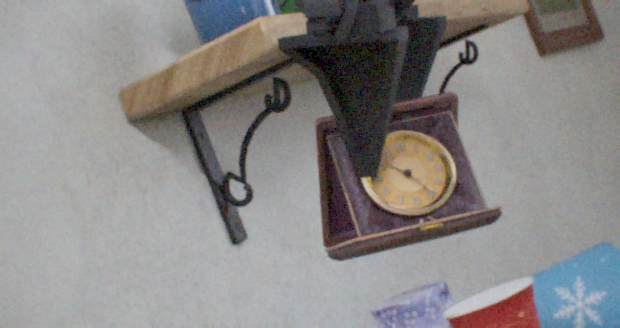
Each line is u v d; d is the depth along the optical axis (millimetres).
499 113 1869
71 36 1069
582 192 2076
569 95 2199
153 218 1081
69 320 947
